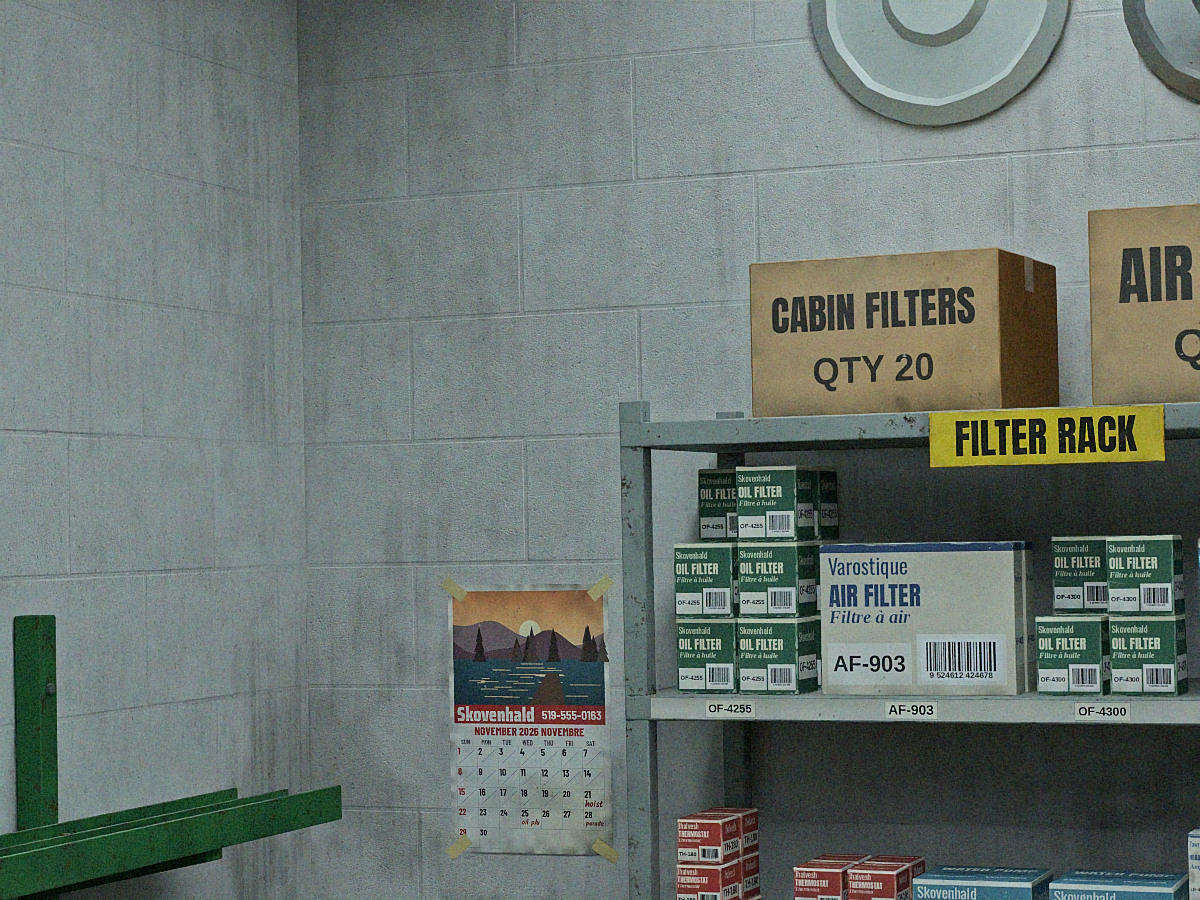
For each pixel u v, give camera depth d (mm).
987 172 3885
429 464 4221
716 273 4042
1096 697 3370
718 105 4046
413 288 4237
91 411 3717
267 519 4185
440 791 4202
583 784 4106
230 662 4062
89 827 3442
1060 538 3523
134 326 3830
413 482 4231
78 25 3715
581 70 4134
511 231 4174
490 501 4179
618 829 4086
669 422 3586
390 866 4233
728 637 3591
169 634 3896
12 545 3527
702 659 3605
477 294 4194
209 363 4029
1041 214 3853
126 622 3787
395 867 4230
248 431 4136
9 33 3556
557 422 4138
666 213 4075
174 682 3906
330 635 4282
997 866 3860
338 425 4284
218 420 4050
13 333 3544
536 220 4158
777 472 3562
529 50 4168
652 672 3611
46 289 3621
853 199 3962
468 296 4200
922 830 3903
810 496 3617
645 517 3603
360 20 4283
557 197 4145
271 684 4182
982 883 3447
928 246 3917
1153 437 3335
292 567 4258
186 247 3975
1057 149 3846
